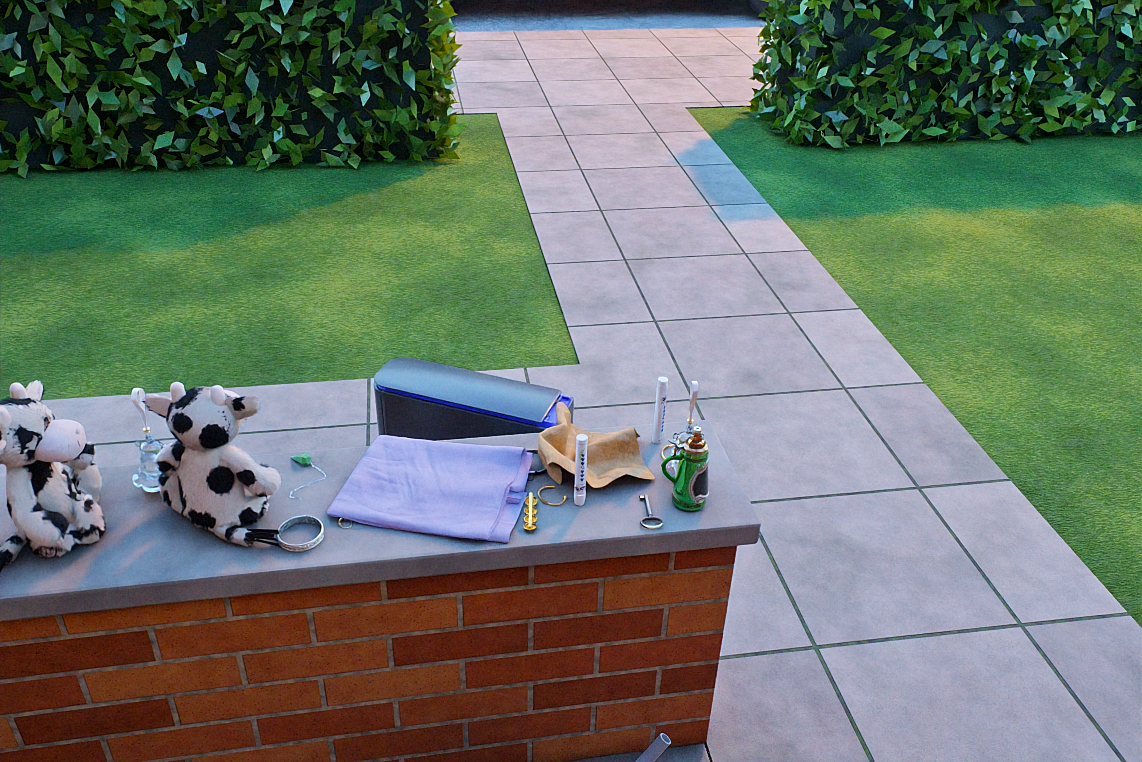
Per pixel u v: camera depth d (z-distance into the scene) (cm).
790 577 216.4
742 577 216.0
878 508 237.4
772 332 309.5
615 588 153.3
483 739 168.1
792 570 218.3
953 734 182.9
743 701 187.7
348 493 147.6
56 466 136.6
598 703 168.0
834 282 340.5
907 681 193.0
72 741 151.3
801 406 274.2
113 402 267.2
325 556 138.3
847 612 208.1
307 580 137.7
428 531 142.1
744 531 147.0
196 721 153.6
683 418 267.6
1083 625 207.1
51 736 149.9
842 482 245.6
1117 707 189.6
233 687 151.0
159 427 258.0
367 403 269.9
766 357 296.3
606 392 277.6
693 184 416.1
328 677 153.3
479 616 151.6
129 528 142.3
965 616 208.2
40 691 144.6
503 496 147.5
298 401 269.8
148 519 144.0
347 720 159.5
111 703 148.4
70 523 139.1
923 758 178.3
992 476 249.4
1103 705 189.8
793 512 235.2
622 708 169.9
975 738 182.4
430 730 164.4
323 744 161.7
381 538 141.7
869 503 238.9
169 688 148.7
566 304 321.9
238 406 131.9
